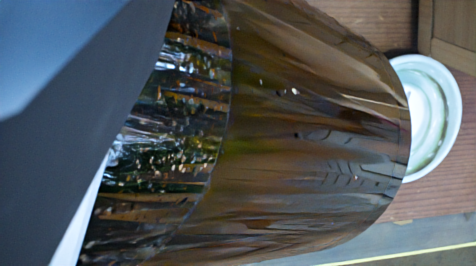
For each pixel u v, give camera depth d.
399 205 0.703
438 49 0.617
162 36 0.083
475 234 1.786
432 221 1.728
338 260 1.667
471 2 0.571
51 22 0.059
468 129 0.706
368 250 1.688
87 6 0.064
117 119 0.058
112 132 0.057
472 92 0.695
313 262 1.645
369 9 0.633
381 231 1.685
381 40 0.646
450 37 0.601
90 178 0.051
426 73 0.655
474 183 0.727
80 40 0.065
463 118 0.700
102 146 0.053
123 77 0.053
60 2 0.059
